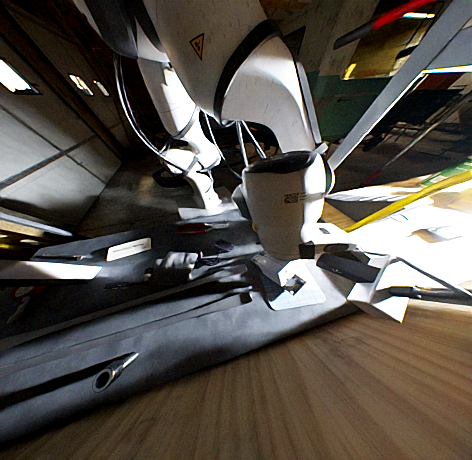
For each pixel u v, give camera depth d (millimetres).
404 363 139
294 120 151
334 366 159
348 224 381
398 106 1788
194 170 479
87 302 288
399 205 191
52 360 217
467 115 3930
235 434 118
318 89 1224
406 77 175
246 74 121
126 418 167
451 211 405
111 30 145
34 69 1752
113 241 410
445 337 157
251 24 102
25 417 185
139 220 1609
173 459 112
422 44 157
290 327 245
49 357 218
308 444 99
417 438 87
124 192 2108
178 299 286
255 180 105
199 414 146
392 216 335
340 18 924
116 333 240
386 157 2781
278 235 144
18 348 237
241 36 104
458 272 273
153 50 173
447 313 196
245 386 166
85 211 1737
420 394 110
